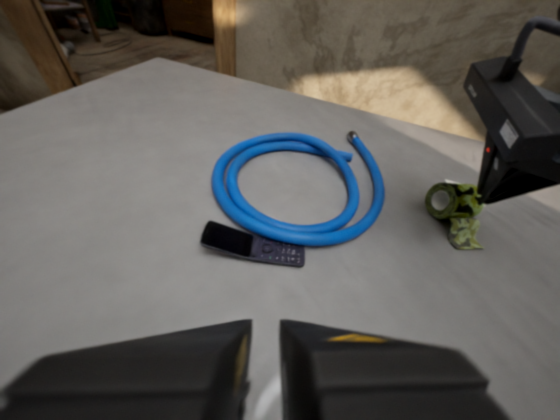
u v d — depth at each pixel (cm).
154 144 35.2
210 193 30.1
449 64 84.8
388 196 36.6
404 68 88.3
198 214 27.4
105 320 18.3
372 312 22.7
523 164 21.2
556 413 19.4
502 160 22.4
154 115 41.0
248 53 94.8
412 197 37.5
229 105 49.1
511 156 17.2
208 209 28.2
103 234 23.4
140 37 296.8
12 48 113.0
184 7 297.6
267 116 48.7
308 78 97.3
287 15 83.4
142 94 45.7
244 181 32.9
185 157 34.3
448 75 87.2
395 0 75.3
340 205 33.0
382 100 98.0
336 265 25.8
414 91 93.3
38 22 105.9
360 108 102.1
